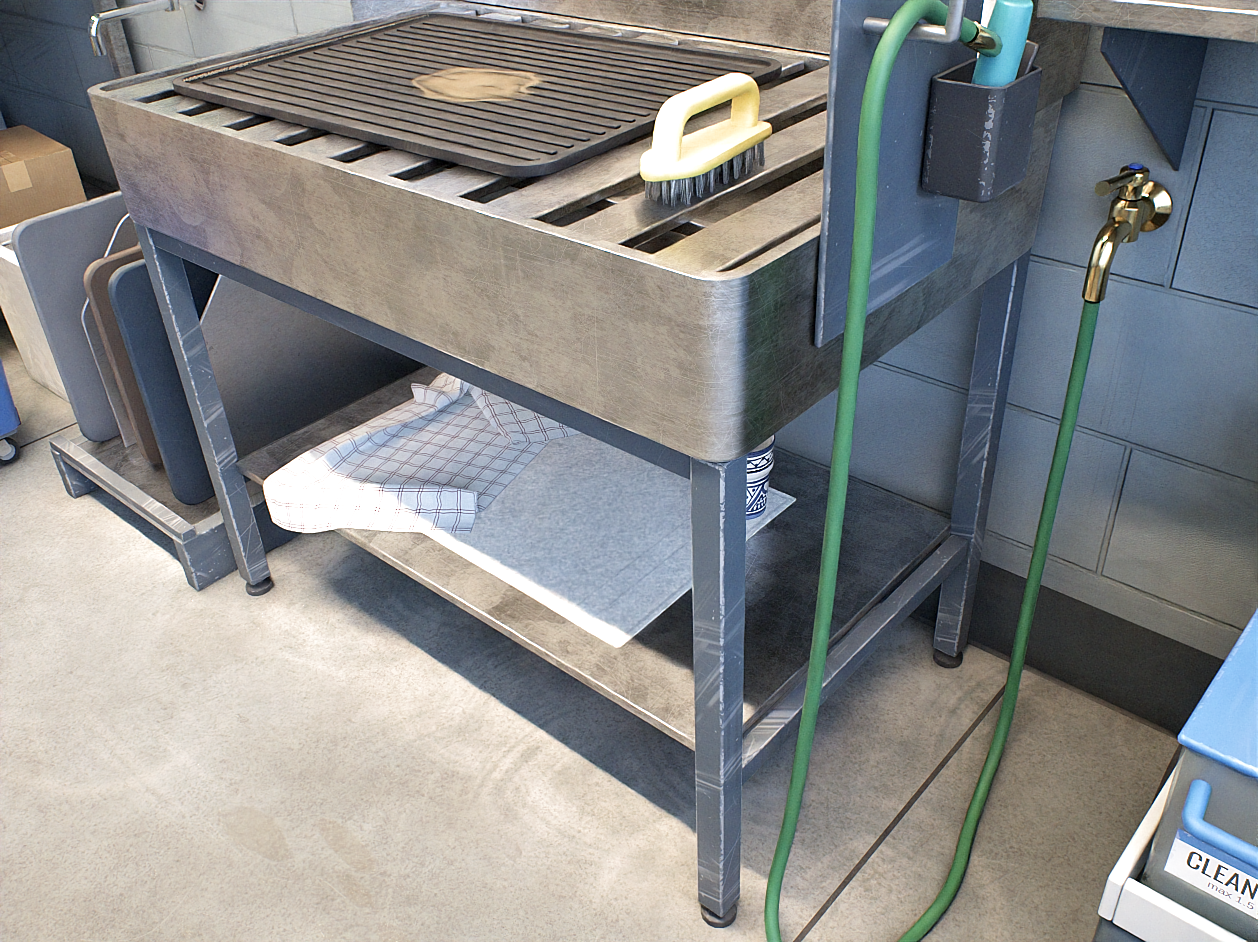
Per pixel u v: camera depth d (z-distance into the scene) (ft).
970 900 4.236
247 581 5.915
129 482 6.224
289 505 5.256
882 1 2.722
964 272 3.720
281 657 5.545
